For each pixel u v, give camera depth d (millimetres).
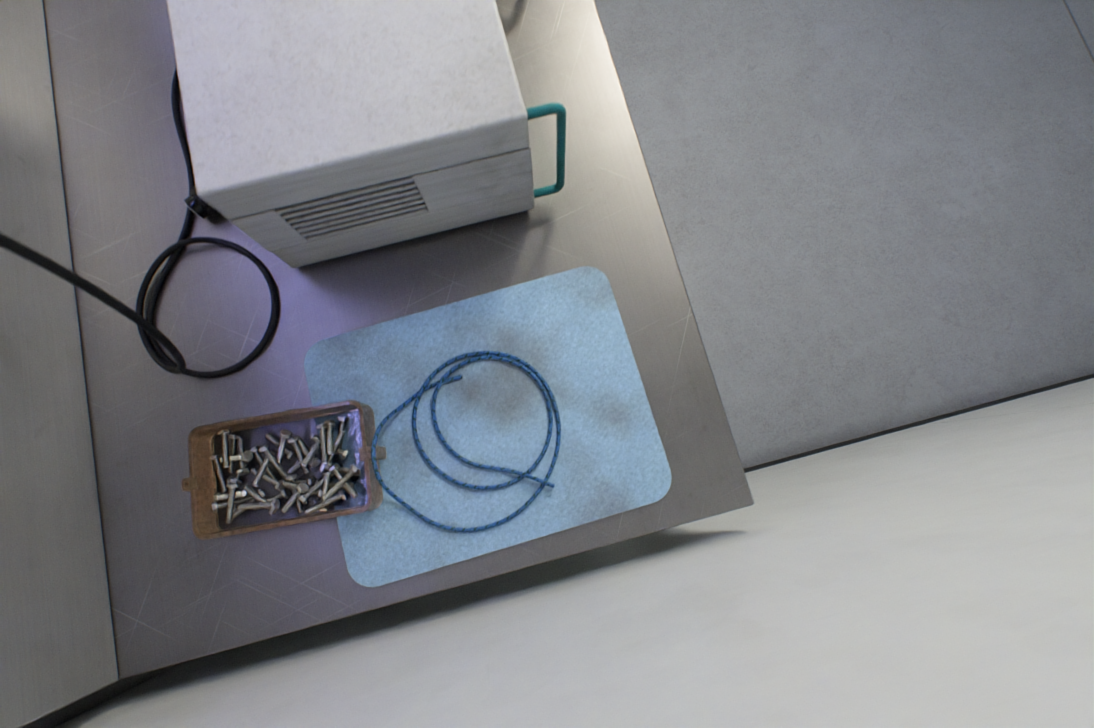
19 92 623
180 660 561
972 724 186
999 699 195
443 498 585
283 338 620
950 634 252
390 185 517
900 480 665
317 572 575
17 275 560
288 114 472
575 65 680
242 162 464
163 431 602
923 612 282
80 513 561
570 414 601
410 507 578
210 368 614
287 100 474
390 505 584
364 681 426
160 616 568
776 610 341
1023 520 387
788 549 481
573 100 672
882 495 605
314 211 526
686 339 618
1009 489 484
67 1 699
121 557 579
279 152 465
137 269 635
